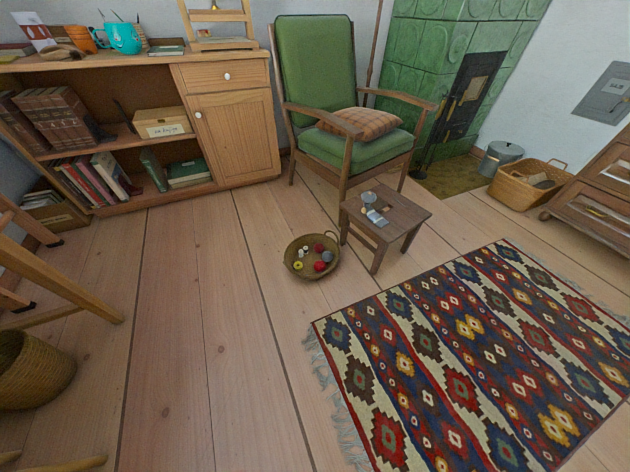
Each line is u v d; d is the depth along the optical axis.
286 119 1.311
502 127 1.811
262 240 1.300
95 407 0.760
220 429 0.725
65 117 1.044
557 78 1.455
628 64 1.198
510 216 1.473
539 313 1.005
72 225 1.324
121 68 1.237
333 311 1.006
